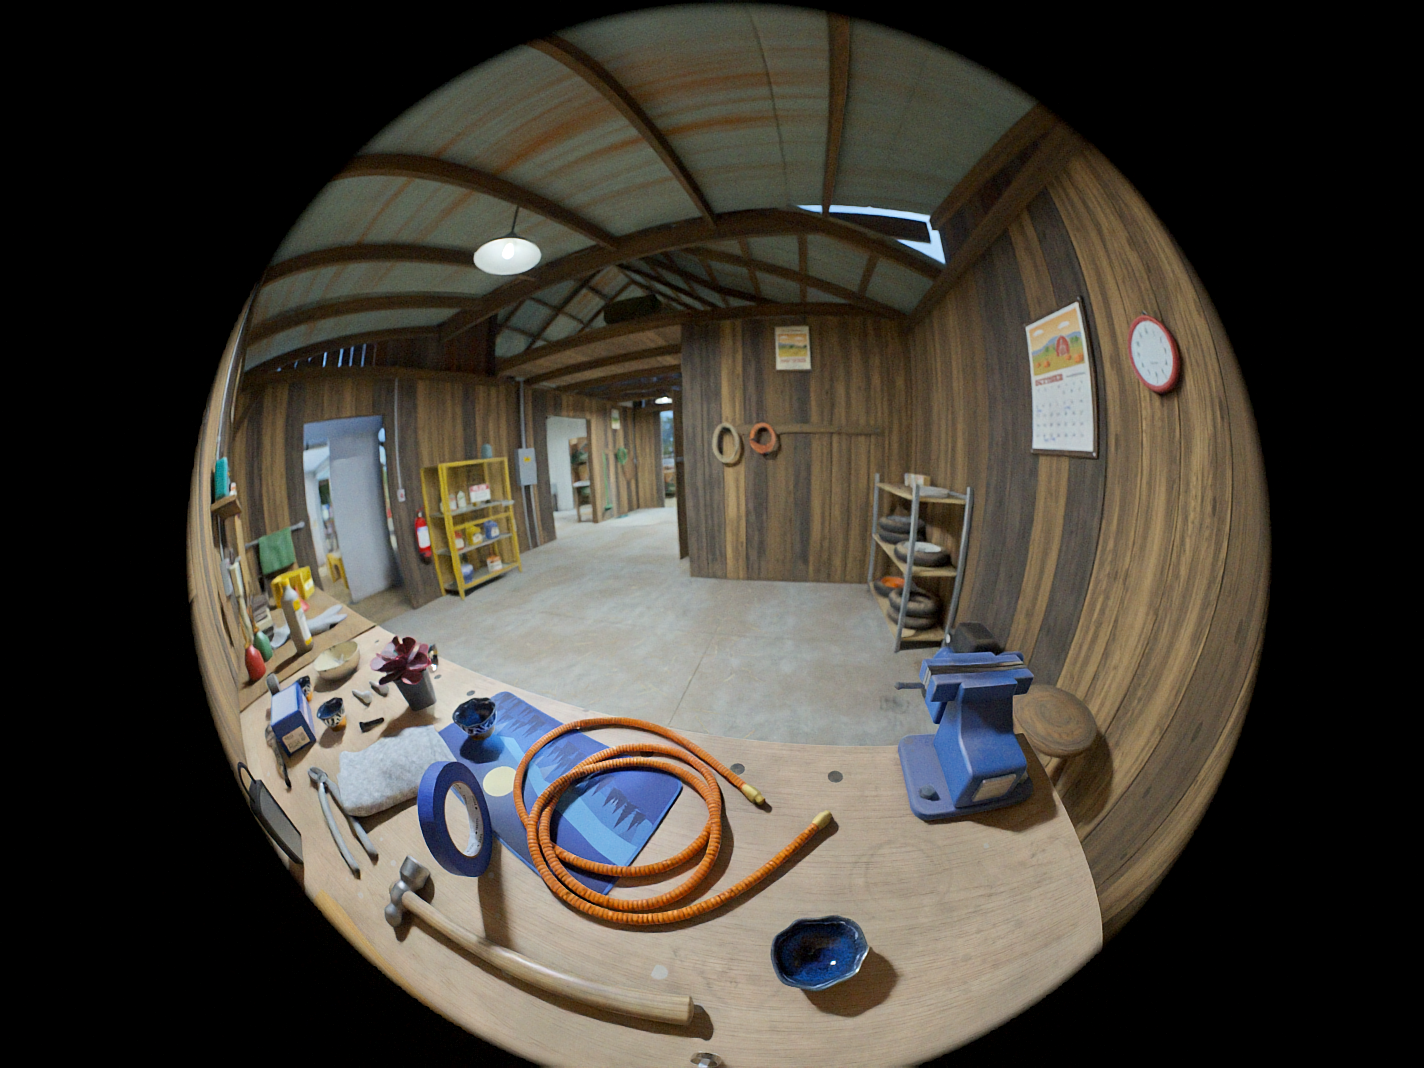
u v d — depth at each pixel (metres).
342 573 2.964
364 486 2.742
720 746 0.402
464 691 0.462
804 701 1.688
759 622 2.598
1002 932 0.093
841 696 1.699
